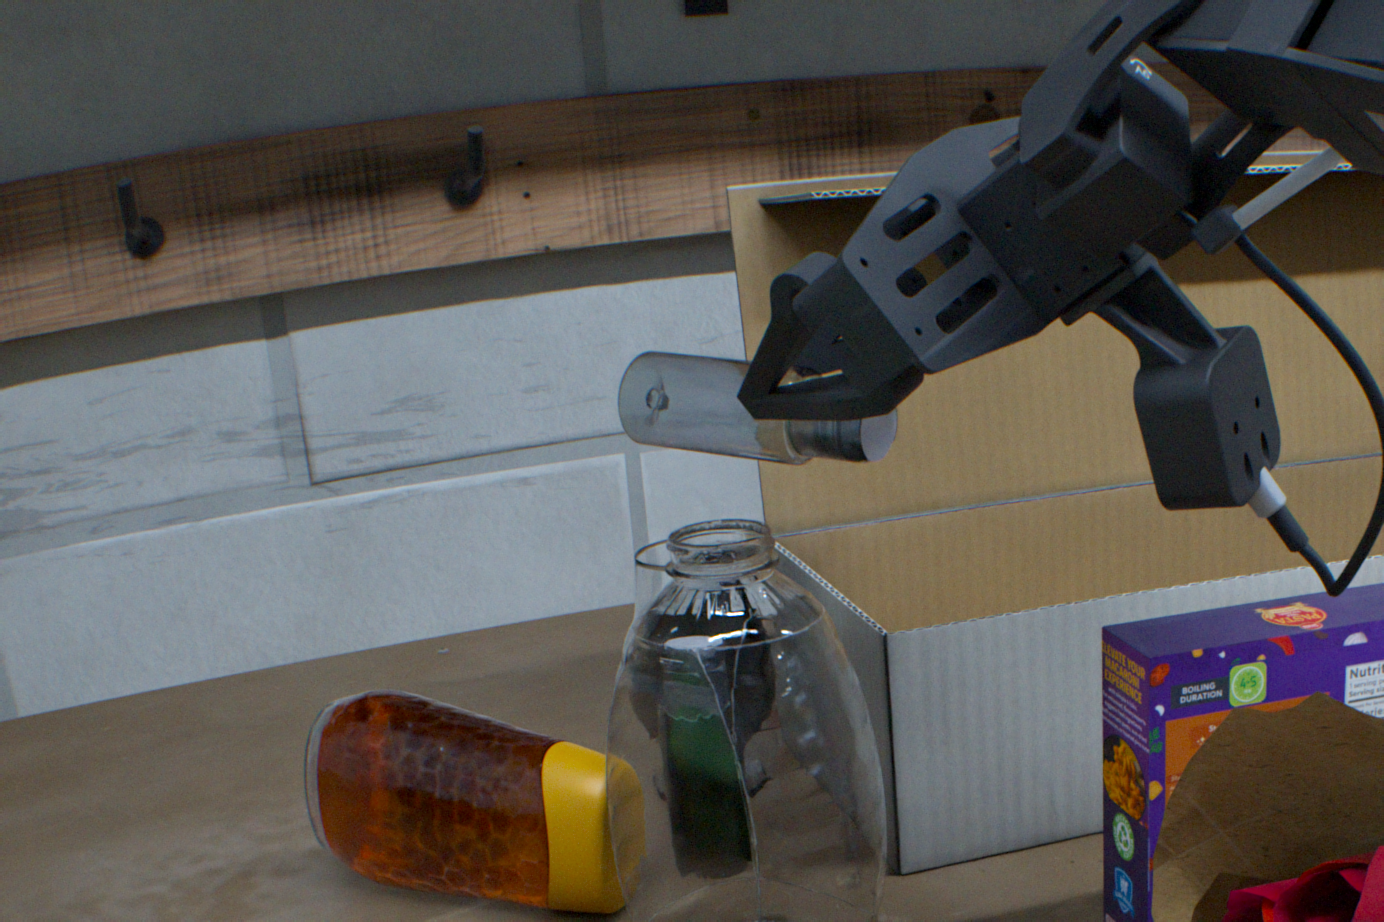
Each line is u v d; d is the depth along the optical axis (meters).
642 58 0.959
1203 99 1.070
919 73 1.001
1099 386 0.860
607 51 0.951
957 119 1.021
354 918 0.725
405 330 0.978
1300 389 0.902
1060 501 0.871
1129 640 0.598
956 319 0.521
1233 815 0.501
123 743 0.927
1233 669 0.597
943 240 0.504
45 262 0.865
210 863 0.781
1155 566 0.908
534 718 0.923
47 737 0.944
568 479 1.052
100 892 0.759
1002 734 0.727
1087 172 0.464
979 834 0.743
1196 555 0.914
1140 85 0.473
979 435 0.845
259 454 0.977
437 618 1.058
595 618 1.072
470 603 1.062
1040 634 0.714
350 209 0.918
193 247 0.894
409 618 1.051
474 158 0.852
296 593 1.018
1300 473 0.917
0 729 0.963
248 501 0.986
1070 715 0.736
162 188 0.873
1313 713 0.443
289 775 0.870
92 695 0.995
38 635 0.968
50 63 0.836
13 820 0.839
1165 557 0.908
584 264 1.000
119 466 0.948
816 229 0.785
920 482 0.841
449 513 1.033
